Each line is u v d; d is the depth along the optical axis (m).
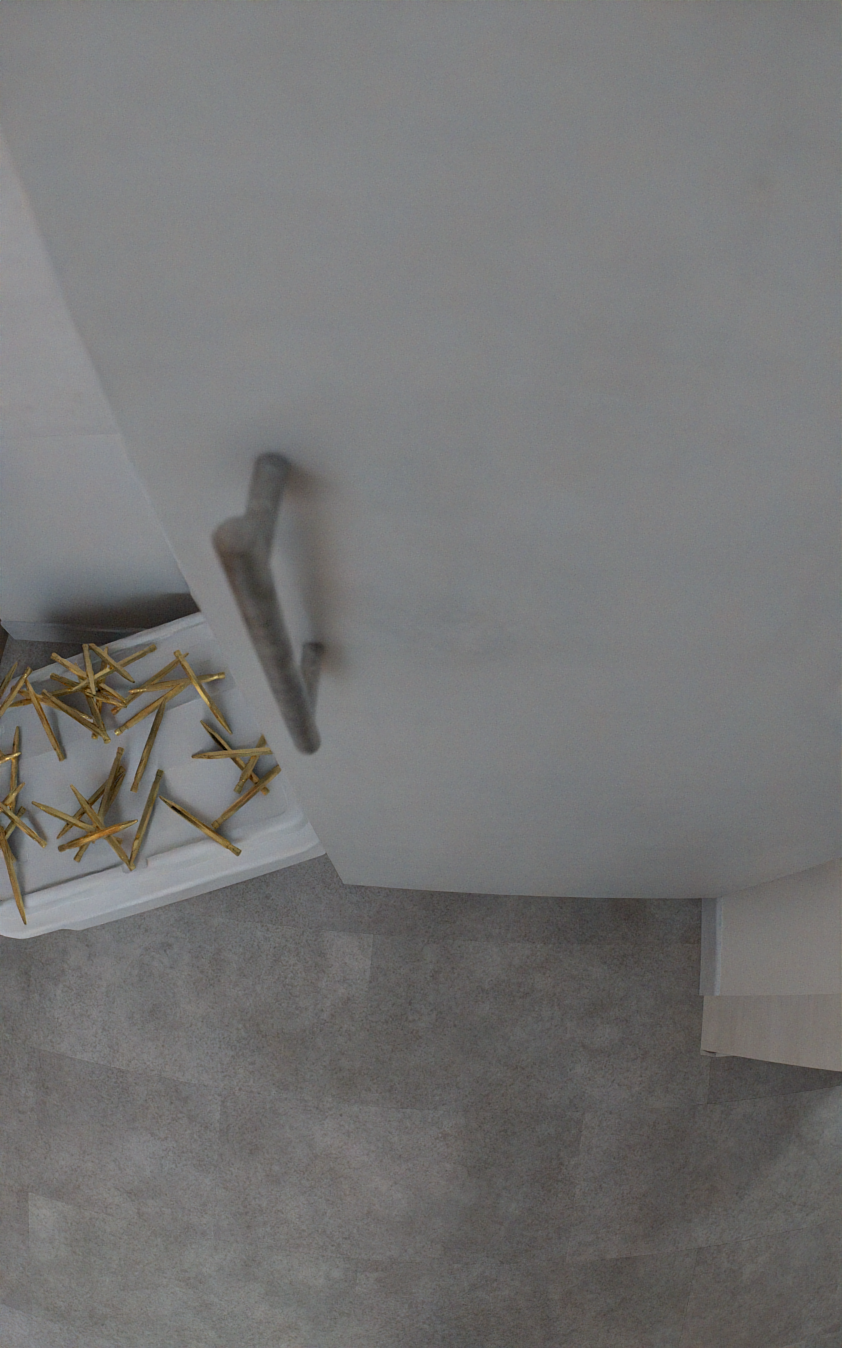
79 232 0.133
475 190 0.124
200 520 0.243
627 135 0.106
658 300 0.144
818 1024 0.775
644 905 1.231
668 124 0.102
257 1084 1.112
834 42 0.075
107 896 0.940
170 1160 1.050
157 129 0.110
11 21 0.080
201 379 0.180
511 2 0.084
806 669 0.311
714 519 0.218
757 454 0.186
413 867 0.934
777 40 0.079
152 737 0.970
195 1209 1.015
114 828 0.889
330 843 0.811
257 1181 1.042
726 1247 0.969
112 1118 1.074
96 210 0.128
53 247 0.136
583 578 0.259
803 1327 0.868
